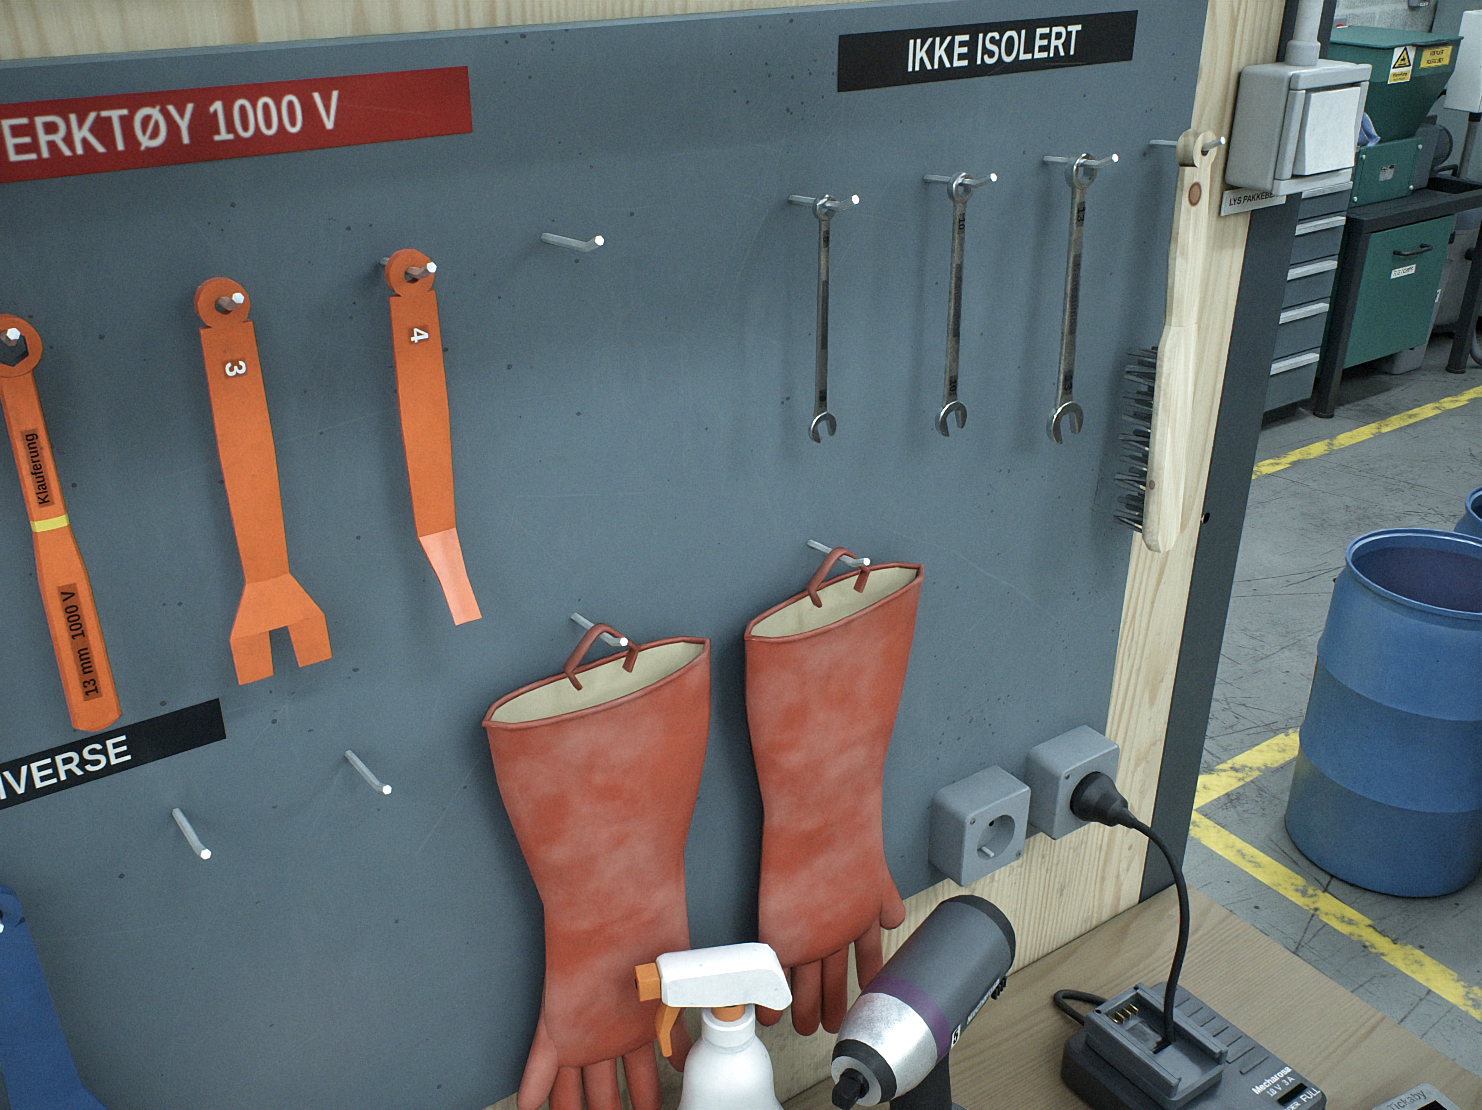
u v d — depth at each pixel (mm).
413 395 668
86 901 704
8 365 561
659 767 827
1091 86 896
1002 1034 1196
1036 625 1072
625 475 798
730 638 892
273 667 716
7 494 612
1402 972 2532
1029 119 876
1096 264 961
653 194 741
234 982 773
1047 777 1114
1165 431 983
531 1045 925
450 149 669
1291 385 4839
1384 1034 1197
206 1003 767
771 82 758
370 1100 862
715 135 750
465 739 802
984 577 1015
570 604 810
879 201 831
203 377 642
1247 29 982
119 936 722
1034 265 926
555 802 799
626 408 782
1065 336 913
